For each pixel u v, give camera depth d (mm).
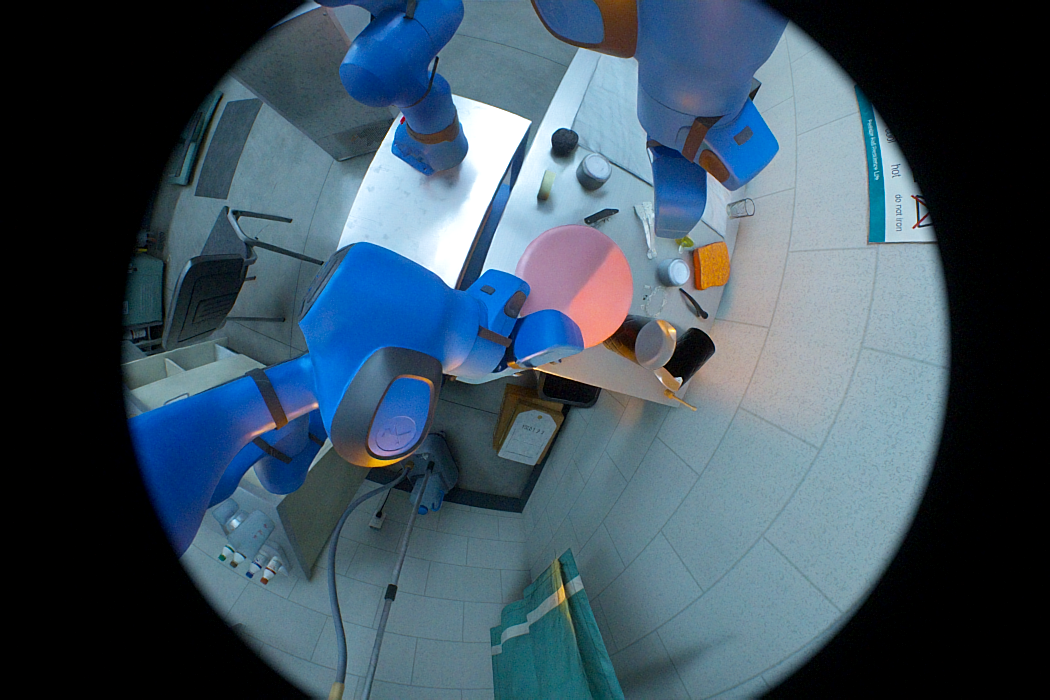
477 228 551
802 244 320
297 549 480
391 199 490
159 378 428
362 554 768
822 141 228
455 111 352
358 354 128
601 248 326
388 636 473
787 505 245
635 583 464
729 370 475
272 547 409
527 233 414
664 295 492
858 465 158
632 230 445
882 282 160
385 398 135
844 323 229
